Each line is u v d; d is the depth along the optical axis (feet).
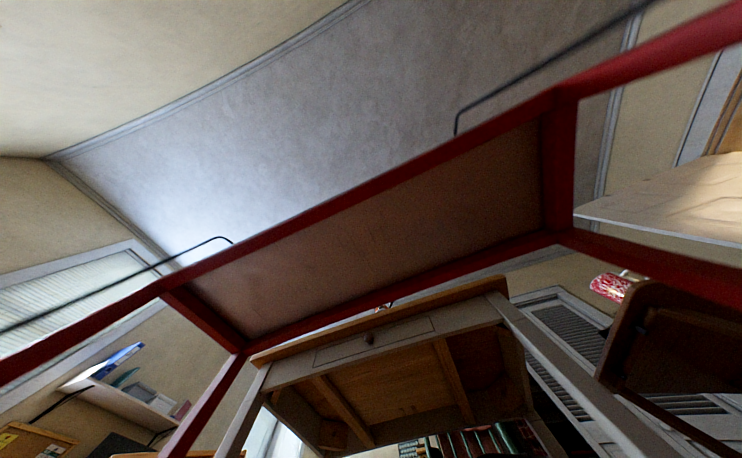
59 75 4.529
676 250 6.705
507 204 1.339
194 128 6.591
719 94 5.167
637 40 5.951
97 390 5.718
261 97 6.256
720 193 4.592
